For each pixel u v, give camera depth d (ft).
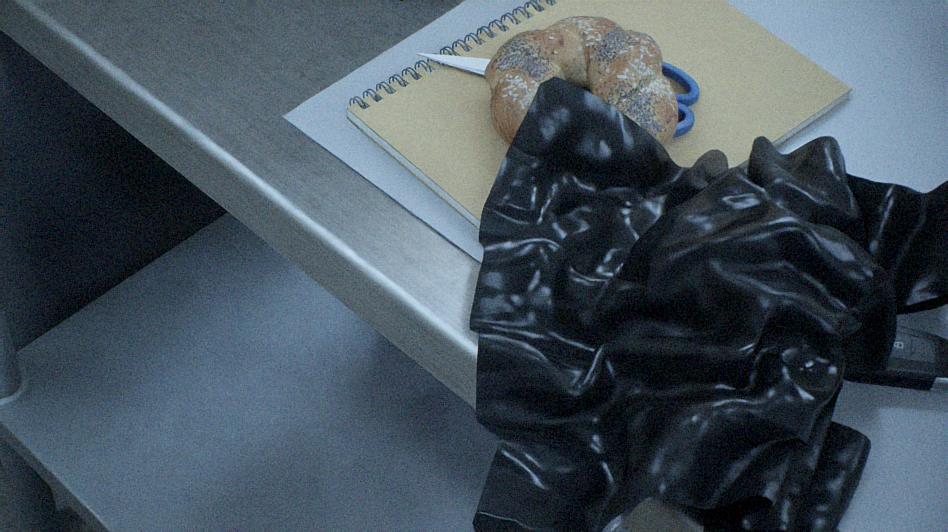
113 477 4.681
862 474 2.143
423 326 2.348
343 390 4.892
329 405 4.855
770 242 2.098
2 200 4.950
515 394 2.210
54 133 4.871
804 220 2.100
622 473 2.120
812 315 2.031
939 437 2.183
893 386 2.236
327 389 4.894
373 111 2.563
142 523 4.579
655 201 2.348
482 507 2.095
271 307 5.105
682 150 2.515
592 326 2.232
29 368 4.943
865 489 2.127
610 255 2.284
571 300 2.247
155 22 2.760
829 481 2.099
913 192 2.343
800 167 2.336
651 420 2.066
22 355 4.976
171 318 5.075
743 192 2.167
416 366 4.952
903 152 2.551
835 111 2.613
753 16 2.770
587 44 2.491
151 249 5.628
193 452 4.741
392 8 2.784
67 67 2.795
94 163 5.104
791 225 2.097
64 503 5.610
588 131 2.382
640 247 2.225
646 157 2.411
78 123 4.927
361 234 2.436
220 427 4.800
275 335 5.031
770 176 2.247
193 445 4.757
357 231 2.440
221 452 4.741
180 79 2.664
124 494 4.643
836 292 2.108
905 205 2.324
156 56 2.702
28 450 4.750
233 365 4.953
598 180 2.400
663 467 1.964
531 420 2.210
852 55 2.706
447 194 2.455
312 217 2.459
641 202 2.341
